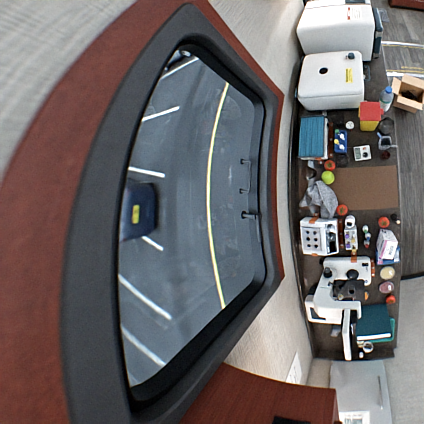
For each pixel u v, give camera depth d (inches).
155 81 4.27
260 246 16.26
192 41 6.99
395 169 30.22
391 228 27.06
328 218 26.13
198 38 7.19
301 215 27.60
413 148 67.35
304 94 25.83
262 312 9.77
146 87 3.73
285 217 24.18
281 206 23.47
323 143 27.76
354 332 18.77
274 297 13.27
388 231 26.10
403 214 59.64
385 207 28.21
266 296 11.60
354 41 29.21
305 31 25.07
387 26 90.50
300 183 29.32
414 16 96.36
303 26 24.77
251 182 18.86
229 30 10.26
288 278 19.01
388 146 29.97
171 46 4.76
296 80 33.11
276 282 14.95
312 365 12.43
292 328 13.42
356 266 23.10
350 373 10.48
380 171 30.12
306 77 26.76
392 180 29.64
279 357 7.85
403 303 33.53
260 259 15.62
